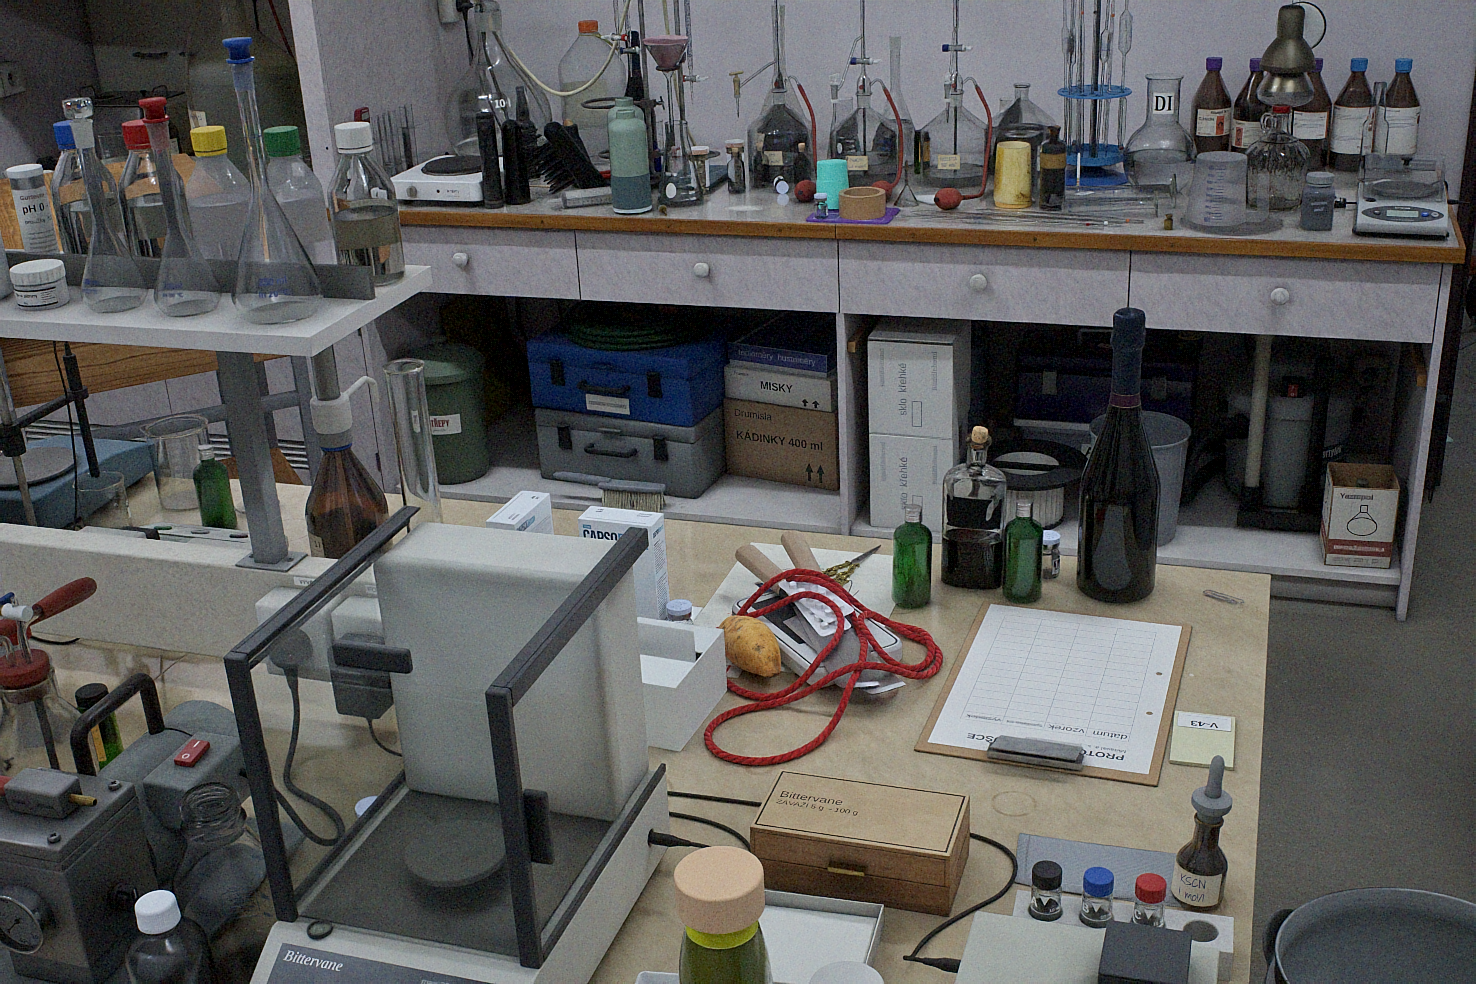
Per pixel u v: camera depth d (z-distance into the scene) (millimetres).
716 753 1568
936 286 3422
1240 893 1343
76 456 2182
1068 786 1497
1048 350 3851
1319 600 3502
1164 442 3637
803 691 1640
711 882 1072
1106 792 1486
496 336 4502
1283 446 3640
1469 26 3571
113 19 4529
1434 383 3186
